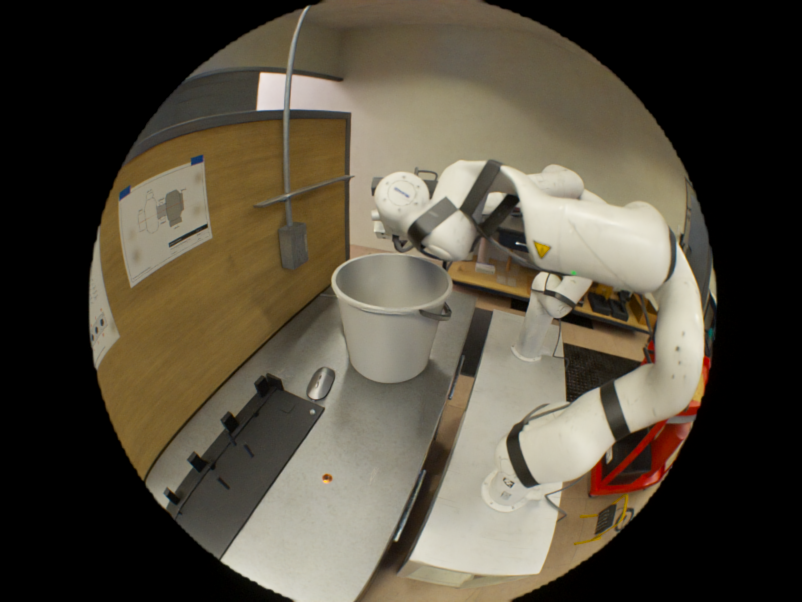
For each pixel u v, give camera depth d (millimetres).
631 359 2128
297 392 688
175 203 429
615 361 2127
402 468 540
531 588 647
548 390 863
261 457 512
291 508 434
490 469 637
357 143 3145
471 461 659
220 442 519
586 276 267
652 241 190
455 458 667
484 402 826
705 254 2100
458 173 375
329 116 808
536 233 281
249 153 579
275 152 662
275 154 665
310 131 761
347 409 660
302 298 982
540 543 438
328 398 683
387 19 1951
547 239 273
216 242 574
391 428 624
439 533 495
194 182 459
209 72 1112
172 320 491
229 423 534
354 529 417
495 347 1041
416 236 389
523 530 481
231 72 1353
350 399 687
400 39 2268
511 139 2575
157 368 457
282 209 768
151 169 332
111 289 309
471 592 748
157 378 457
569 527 997
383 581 835
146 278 404
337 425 619
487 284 2721
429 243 395
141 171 306
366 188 3413
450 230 374
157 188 369
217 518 357
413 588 801
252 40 1285
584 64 1668
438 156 2942
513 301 2876
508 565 400
